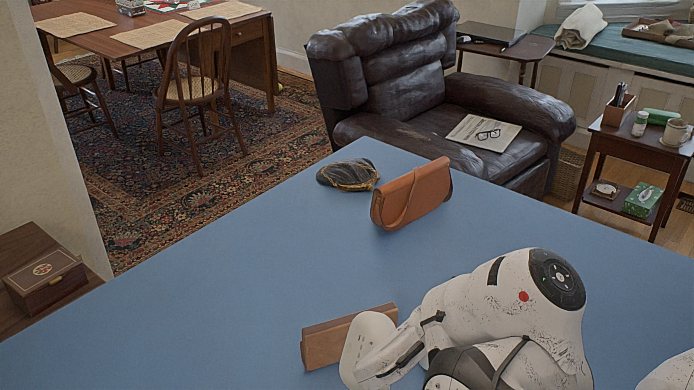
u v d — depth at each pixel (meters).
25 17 1.475
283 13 4.578
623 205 2.708
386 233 1.420
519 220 1.461
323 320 1.170
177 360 1.085
